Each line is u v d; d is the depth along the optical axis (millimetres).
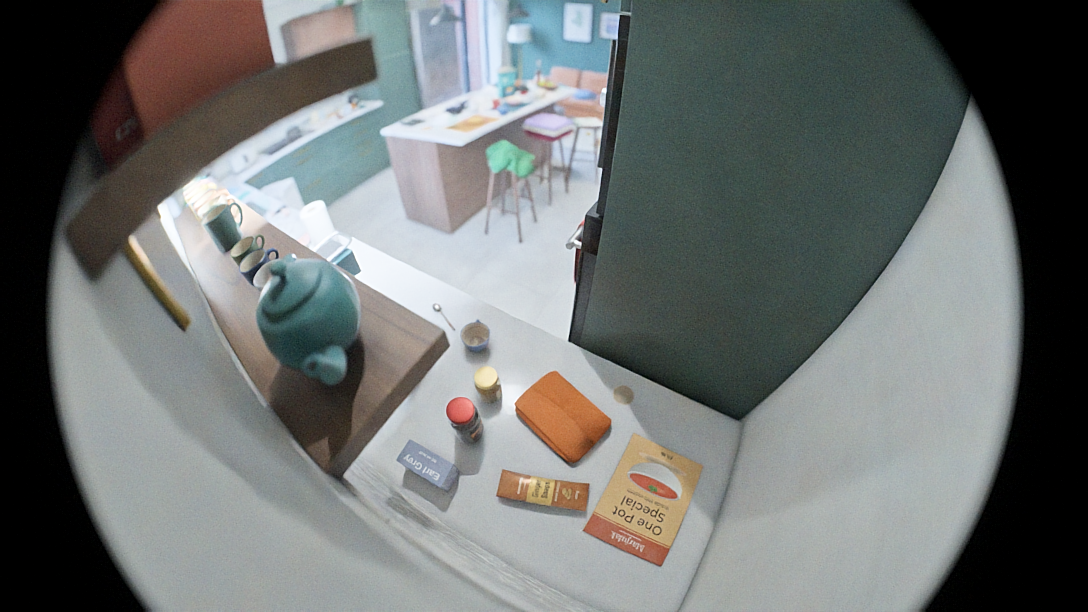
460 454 780
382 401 354
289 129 2511
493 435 816
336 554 133
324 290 317
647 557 606
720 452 767
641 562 603
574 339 1046
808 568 264
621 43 400
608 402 876
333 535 156
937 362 192
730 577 436
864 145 281
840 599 169
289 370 371
